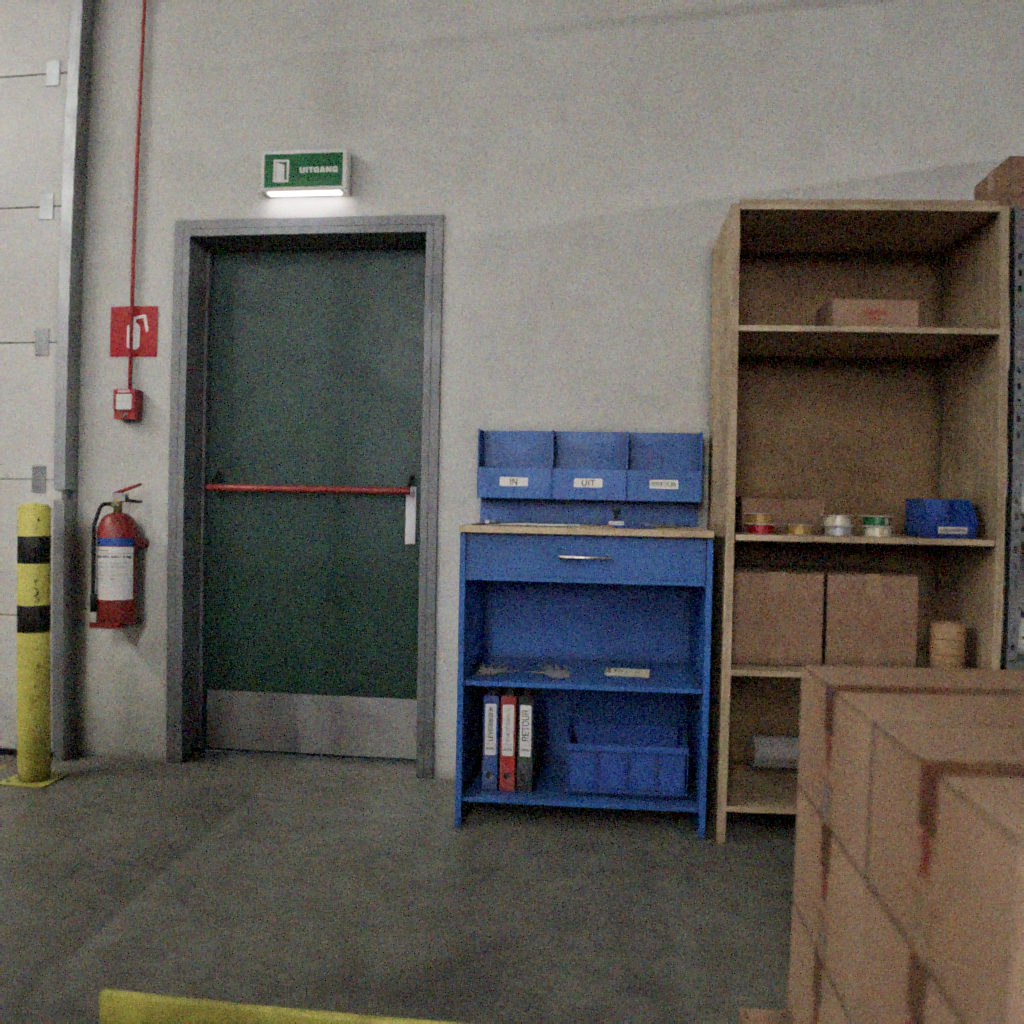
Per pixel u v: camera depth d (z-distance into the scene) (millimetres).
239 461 3626
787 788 2953
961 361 2979
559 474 3199
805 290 3215
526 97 3330
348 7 3392
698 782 2852
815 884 1292
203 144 3452
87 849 2592
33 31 3442
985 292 2787
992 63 3164
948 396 3092
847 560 3212
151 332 3475
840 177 3223
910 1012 876
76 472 3505
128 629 3502
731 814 3040
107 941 2052
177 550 3466
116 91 3486
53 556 3434
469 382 3361
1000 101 3163
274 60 3422
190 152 3458
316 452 3595
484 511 3333
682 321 3284
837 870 1179
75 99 3408
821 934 1243
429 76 3364
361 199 3394
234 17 3436
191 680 3555
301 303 3595
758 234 3006
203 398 3607
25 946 2006
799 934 1374
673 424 3291
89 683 3521
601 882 2473
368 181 3391
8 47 3453
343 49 3395
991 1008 696
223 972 1939
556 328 3328
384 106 3382
